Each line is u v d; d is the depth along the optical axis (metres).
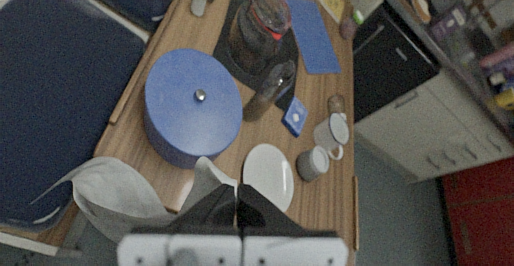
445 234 2.508
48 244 0.579
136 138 0.446
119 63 0.735
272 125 0.644
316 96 0.792
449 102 1.476
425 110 1.570
